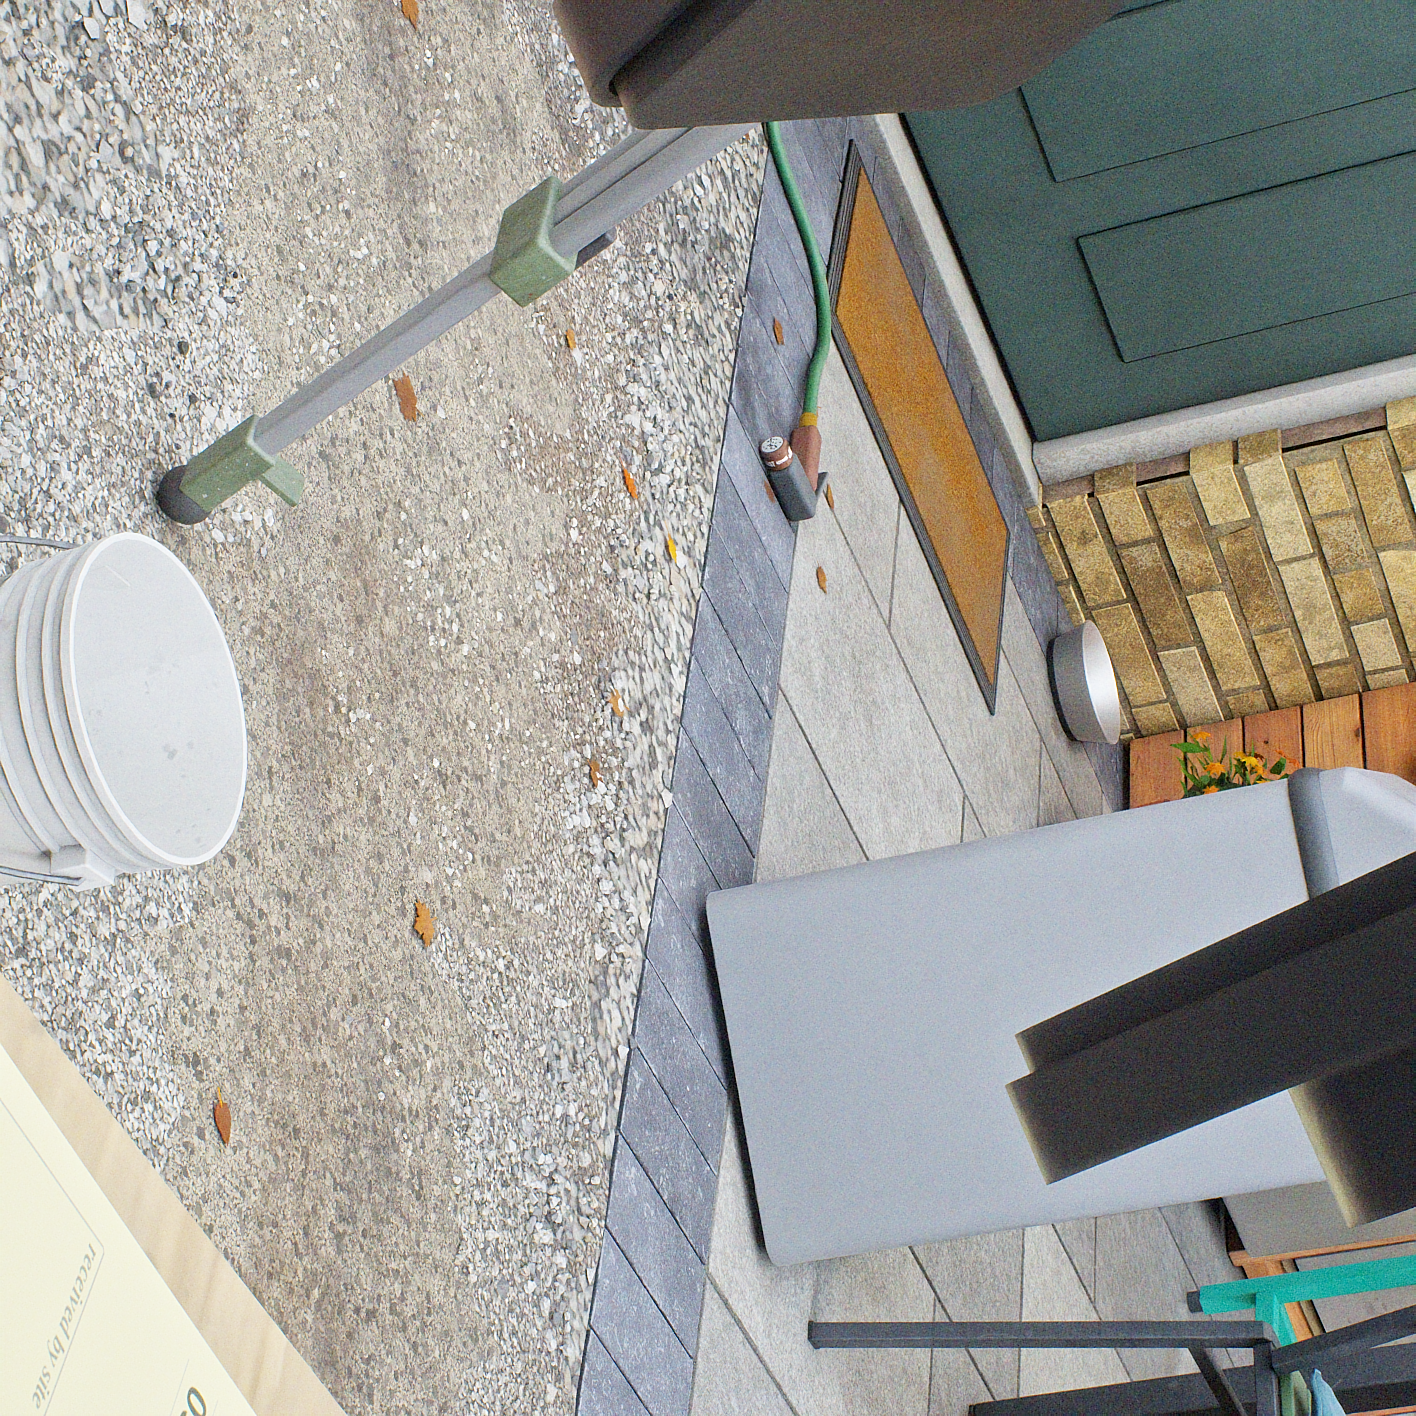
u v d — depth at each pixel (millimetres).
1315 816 2945
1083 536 4940
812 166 4157
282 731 2398
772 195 3951
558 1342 2646
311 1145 2305
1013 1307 3934
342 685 2512
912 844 3939
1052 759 4736
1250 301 4709
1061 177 4592
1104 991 3008
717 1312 2993
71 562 1816
